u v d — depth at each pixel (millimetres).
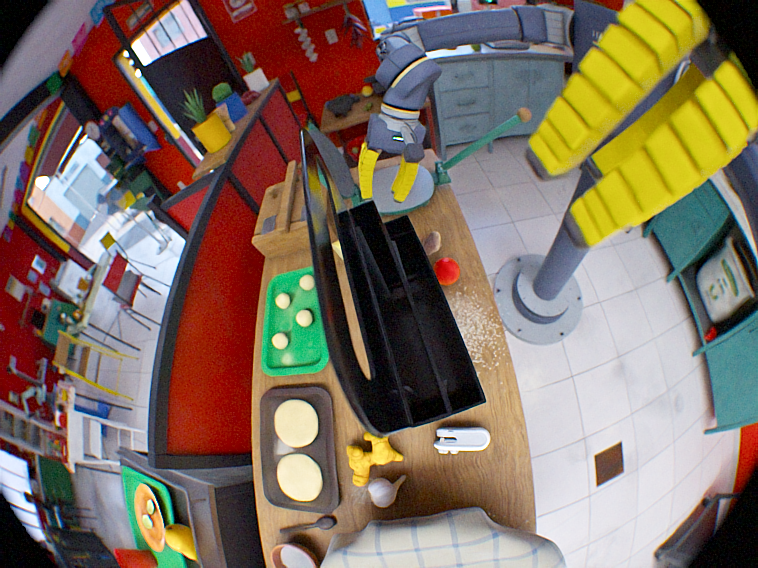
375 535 231
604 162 92
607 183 53
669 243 914
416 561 203
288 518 368
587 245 72
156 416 316
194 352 471
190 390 428
